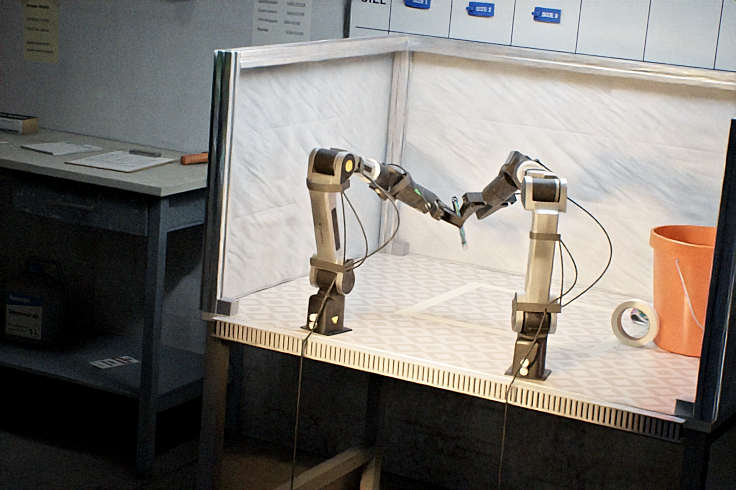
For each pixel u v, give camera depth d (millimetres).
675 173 4400
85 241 5743
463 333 3991
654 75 4336
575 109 4501
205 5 5360
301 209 4364
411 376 3733
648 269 4477
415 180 4761
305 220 4400
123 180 4907
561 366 3776
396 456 5286
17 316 5484
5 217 5894
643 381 3711
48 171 5032
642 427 3491
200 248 5520
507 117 4596
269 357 5457
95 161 5144
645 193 4446
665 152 4403
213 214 3954
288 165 4268
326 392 5374
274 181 4224
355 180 4610
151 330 4981
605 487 4960
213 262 3984
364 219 4708
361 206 4681
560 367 3768
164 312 5631
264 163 4162
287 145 4242
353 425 5344
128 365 5354
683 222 4411
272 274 4291
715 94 4314
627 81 4419
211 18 5357
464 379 3674
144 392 5030
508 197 3951
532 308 3647
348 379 5326
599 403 3532
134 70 5533
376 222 4782
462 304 4271
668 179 4411
